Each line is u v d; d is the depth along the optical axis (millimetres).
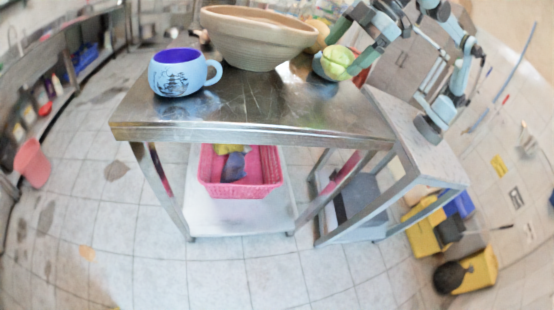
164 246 724
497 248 653
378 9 211
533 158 432
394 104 685
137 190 850
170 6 1635
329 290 796
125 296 473
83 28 1129
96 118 1032
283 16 437
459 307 599
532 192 415
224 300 651
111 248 589
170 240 756
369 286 841
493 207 804
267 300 702
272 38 280
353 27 2671
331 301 753
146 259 644
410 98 1413
